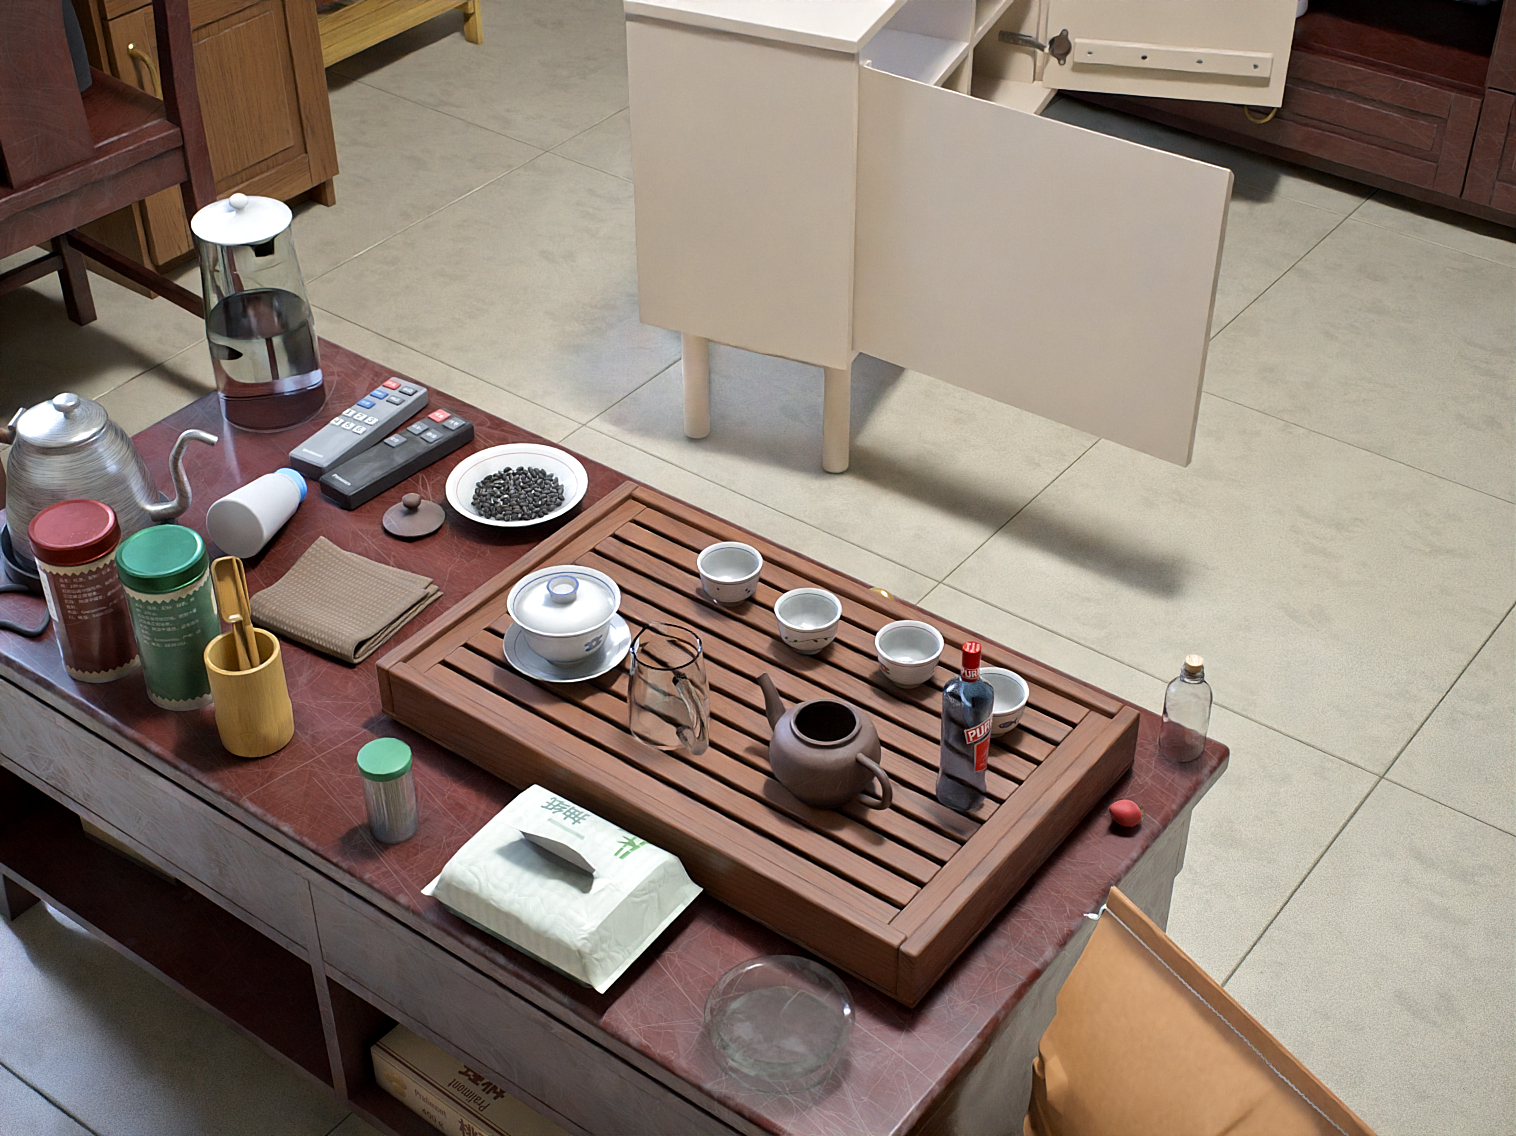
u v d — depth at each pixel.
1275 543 2.808
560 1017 1.641
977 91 3.354
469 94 3.875
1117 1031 1.570
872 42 3.012
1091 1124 1.579
